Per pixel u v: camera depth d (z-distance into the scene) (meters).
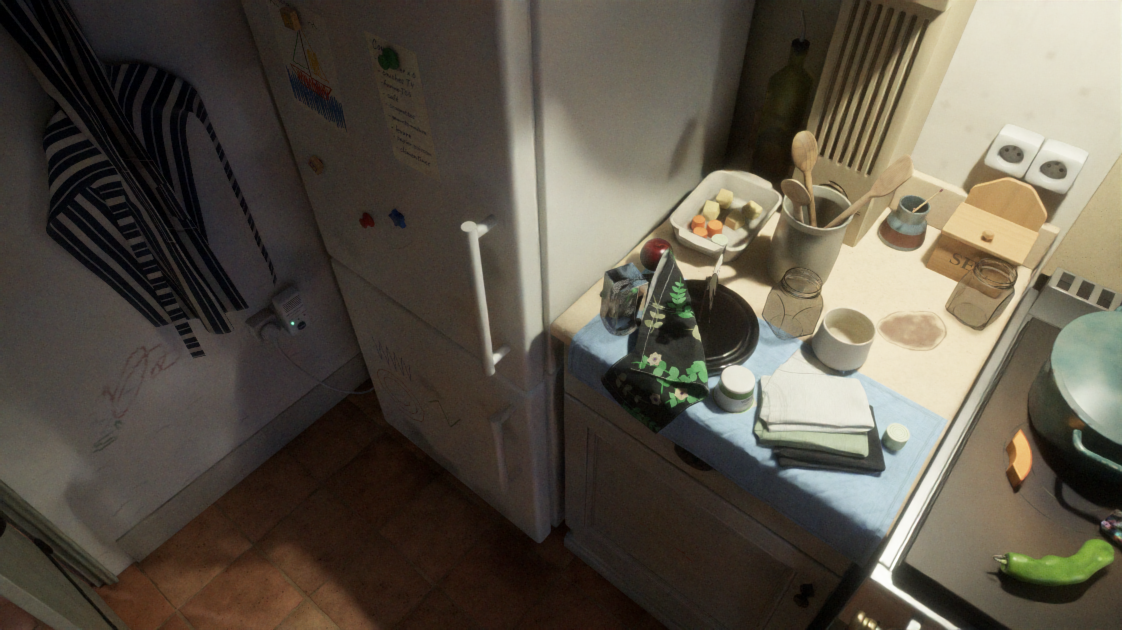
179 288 1.504
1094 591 0.917
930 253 1.331
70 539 1.662
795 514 1.061
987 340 1.195
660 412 1.134
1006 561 0.920
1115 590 0.918
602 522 1.663
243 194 1.599
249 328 1.774
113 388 1.577
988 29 1.139
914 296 1.260
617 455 1.413
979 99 1.209
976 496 1.004
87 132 1.208
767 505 1.151
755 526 1.212
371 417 2.164
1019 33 1.115
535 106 0.961
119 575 1.846
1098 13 1.037
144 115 1.330
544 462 1.591
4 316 1.326
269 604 1.798
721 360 1.147
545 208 1.086
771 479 1.052
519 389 1.381
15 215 1.259
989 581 0.926
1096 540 0.939
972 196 1.268
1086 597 0.912
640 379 1.140
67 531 1.664
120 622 1.694
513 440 1.541
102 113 1.218
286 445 2.099
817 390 1.095
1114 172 1.125
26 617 1.777
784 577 1.268
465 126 0.979
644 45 1.080
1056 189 1.179
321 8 1.036
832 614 1.208
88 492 1.657
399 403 1.910
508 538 1.913
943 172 1.323
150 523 1.835
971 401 1.153
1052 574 0.897
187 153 1.444
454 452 1.853
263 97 1.523
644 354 1.149
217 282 1.508
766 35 1.389
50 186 1.224
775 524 1.169
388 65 0.979
